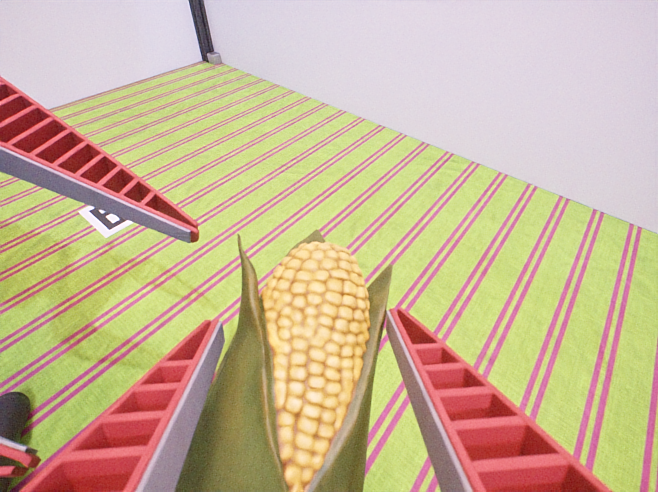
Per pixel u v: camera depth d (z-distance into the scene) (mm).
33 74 733
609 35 458
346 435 92
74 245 500
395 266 490
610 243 536
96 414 344
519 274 487
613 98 493
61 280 456
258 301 100
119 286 452
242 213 558
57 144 134
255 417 88
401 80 684
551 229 554
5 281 452
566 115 541
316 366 94
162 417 70
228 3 862
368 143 722
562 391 375
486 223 560
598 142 534
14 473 80
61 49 750
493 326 428
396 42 647
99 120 754
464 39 571
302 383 92
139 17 838
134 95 845
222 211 560
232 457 87
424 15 589
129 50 855
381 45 669
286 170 645
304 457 86
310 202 583
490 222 562
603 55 473
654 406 366
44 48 727
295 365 94
